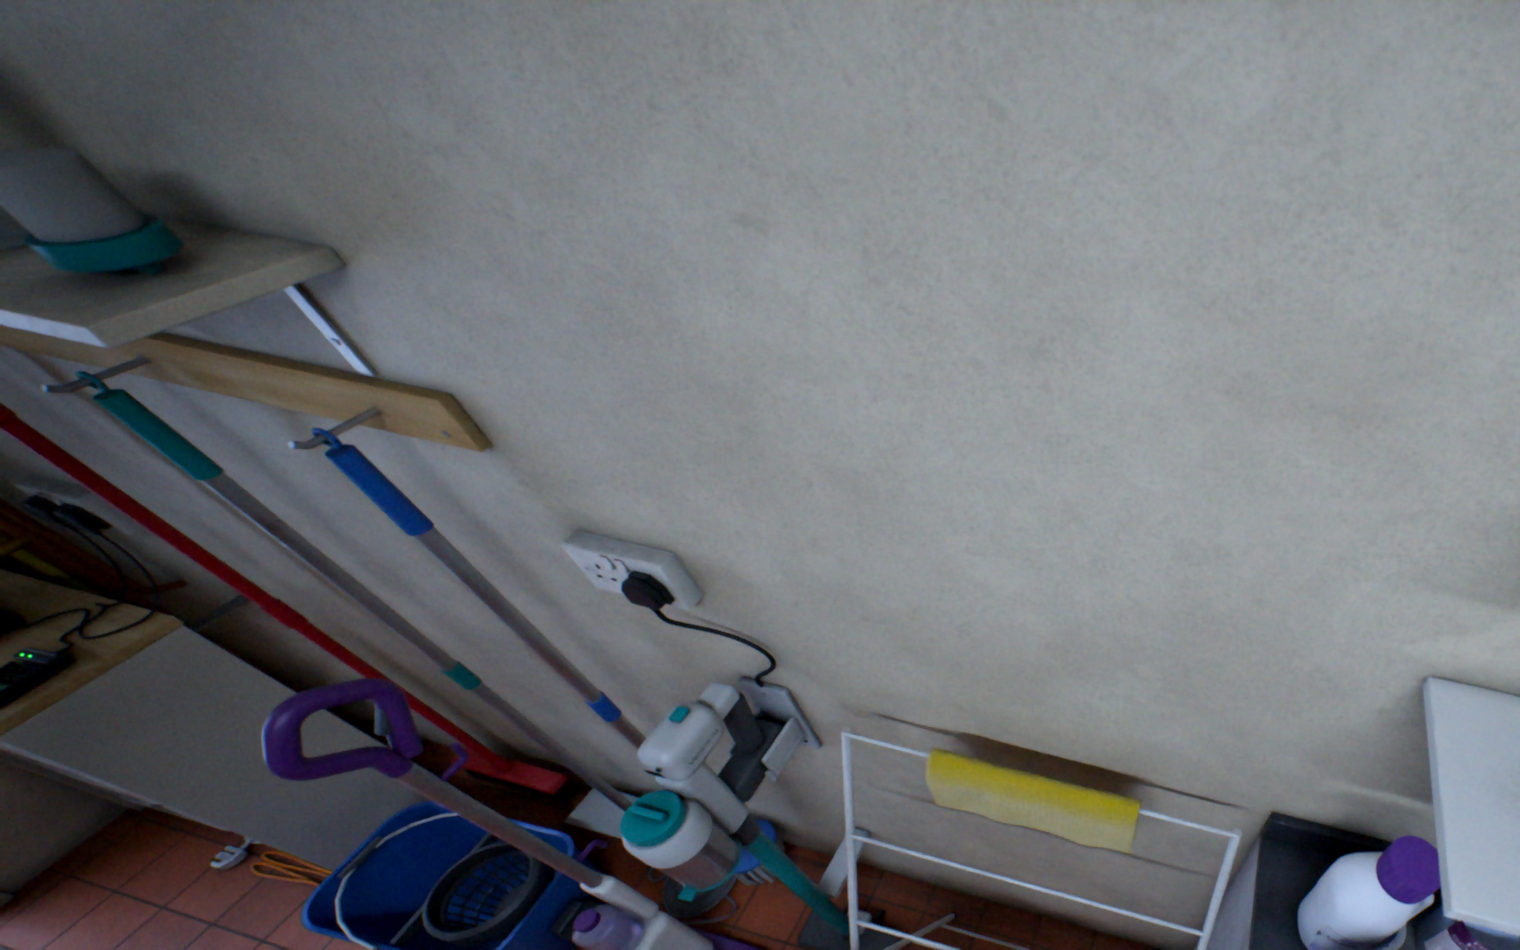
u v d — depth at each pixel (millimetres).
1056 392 518
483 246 548
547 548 900
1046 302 465
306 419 807
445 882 1438
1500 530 513
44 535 1202
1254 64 341
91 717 1173
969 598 750
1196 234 408
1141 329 463
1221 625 678
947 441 583
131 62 500
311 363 722
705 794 934
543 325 597
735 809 1009
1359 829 934
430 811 1573
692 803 910
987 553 683
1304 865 963
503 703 1249
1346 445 491
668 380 610
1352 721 747
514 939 1396
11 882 1580
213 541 1175
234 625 1528
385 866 1530
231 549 1183
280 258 566
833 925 1484
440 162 499
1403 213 374
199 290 521
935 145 407
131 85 515
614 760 1596
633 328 574
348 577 982
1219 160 376
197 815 1331
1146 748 910
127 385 850
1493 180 353
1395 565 564
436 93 459
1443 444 472
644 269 526
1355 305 417
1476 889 514
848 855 999
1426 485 500
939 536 682
